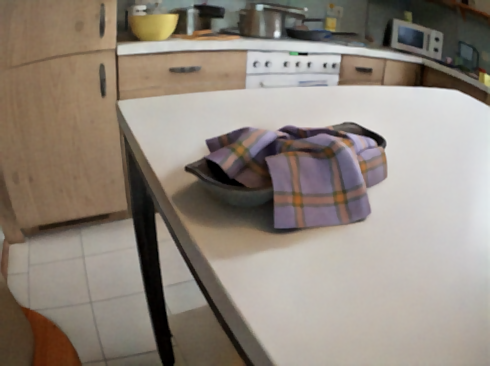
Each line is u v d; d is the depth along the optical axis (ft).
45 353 1.282
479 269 0.794
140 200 2.245
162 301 2.756
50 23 3.564
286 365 0.574
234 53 5.017
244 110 1.973
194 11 5.261
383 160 1.249
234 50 4.994
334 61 5.912
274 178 0.959
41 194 4.552
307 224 0.978
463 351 0.527
